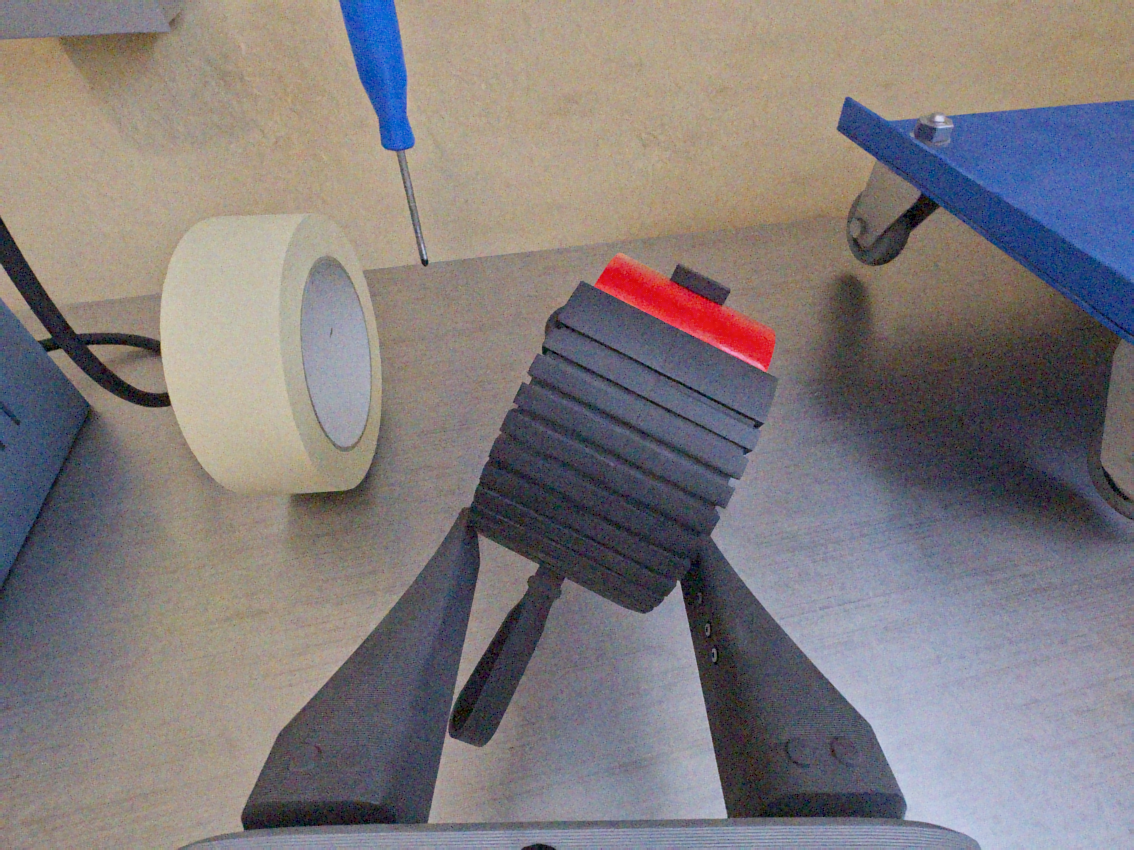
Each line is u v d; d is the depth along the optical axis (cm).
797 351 34.4
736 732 10.4
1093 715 20.7
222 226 21.2
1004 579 24.3
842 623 22.9
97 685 21.2
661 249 42.2
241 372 19.4
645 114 40.3
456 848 7.5
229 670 21.6
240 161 36.7
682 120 41.2
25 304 39.8
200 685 21.2
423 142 38.4
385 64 27.2
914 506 26.8
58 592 23.6
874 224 36.6
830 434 29.9
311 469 21.7
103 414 30.5
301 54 33.7
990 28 41.6
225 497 26.9
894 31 40.3
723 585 12.9
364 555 24.9
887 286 39.1
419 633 11.6
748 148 43.7
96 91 32.7
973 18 40.9
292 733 9.6
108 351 34.0
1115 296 21.0
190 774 19.2
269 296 19.5
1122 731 20.3
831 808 9.1
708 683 12.5
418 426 30.1
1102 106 36.8
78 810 18.5
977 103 45.4
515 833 7.6
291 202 39.1
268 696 20.9
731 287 38.9
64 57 31.4
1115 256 24.4
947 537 25.7
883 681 21.4
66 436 28.6
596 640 22.4
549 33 35.7
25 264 21.0
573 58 37.0
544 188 42.3
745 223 48.2
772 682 10.5
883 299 38.1
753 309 37.3
